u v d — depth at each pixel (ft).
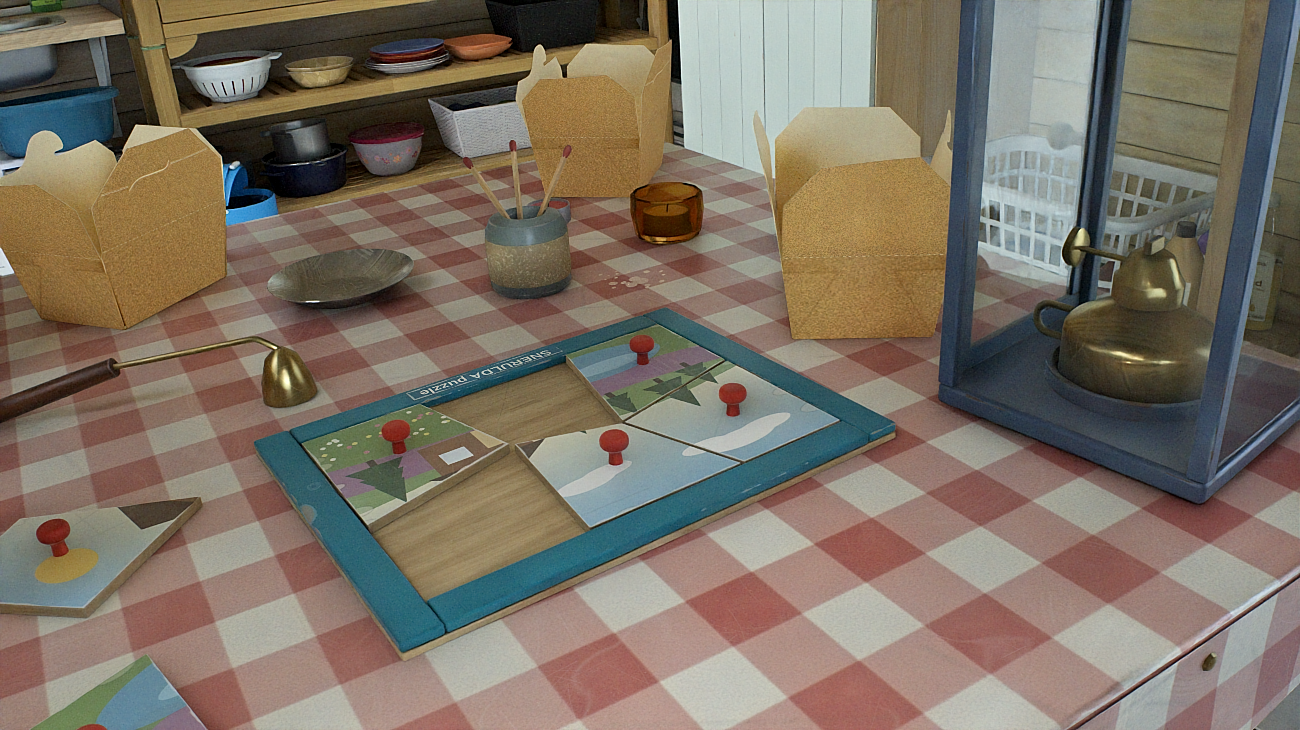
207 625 1.477
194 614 1.501
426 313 2.476
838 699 1.280
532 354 2.155
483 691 1.330
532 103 3.080
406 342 2.331
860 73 7.555
